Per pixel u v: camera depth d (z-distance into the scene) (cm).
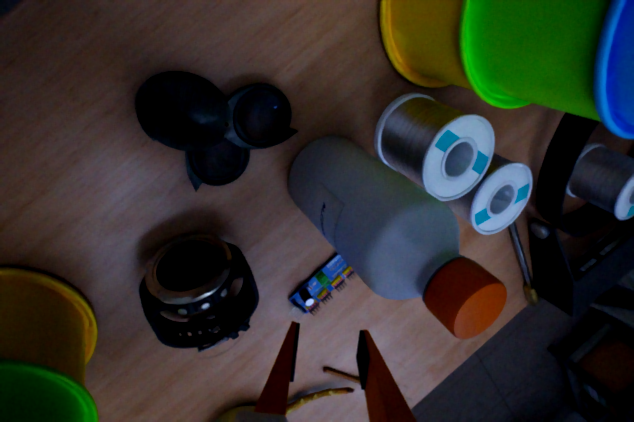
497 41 19.3
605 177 39.0
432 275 18.6
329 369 39.6
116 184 23.5
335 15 24.5
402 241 19.4
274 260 31.0
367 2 25.0
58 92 20.3
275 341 35.0
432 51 23.6
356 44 25.9
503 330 217.7
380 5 25.1
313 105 26.6
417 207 19.8
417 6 23.2
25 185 21.5
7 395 17.3
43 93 20.1
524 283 49.0
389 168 23.9
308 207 25.7
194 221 26.6
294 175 27.1
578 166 41.1
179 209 25.8
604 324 246.2
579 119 33.3
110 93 21.3
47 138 21.0
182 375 32.2
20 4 18.3
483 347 216.6
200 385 33.5
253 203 27.9
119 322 27.6
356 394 44.1
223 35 22.4
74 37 19.6
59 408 18.7
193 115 22.1
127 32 20.4
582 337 270.3
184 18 21.2
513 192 30.7
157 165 24.0
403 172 28.6
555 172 36.0
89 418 21.3
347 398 43.7
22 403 17.4
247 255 29.7
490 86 22.2
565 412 312.1
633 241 44.0
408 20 24.2
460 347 49.3
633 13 14.3
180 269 24.6
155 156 23.7
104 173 22.9
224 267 24.4
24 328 20.6
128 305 27.3
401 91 29.0
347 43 25.7
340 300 36.2
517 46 18.5
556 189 36.7
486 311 17.9
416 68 26.9
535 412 296.5
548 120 37.3
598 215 45.4
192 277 24.1
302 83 25.6
